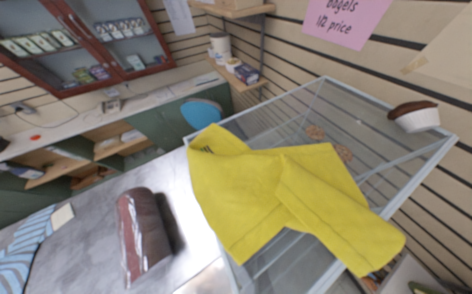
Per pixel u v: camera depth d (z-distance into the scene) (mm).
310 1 421
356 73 402
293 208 195
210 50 1046
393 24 297
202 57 1480
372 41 340
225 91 1600
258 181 229
